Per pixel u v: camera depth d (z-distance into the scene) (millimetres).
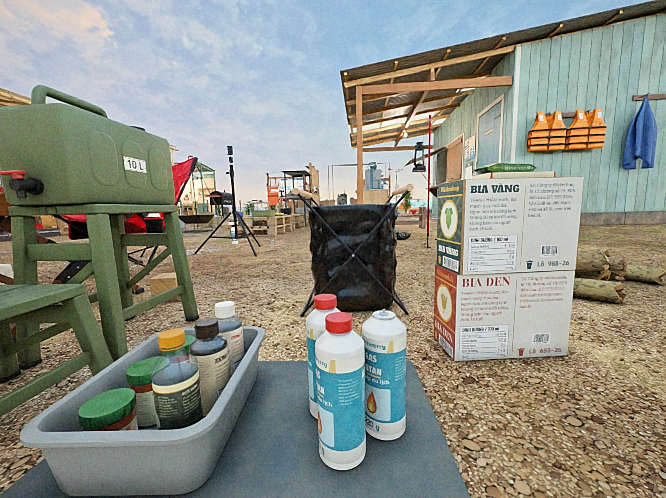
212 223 7373
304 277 1624
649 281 1309
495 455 438
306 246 2993
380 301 1039
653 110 4305
